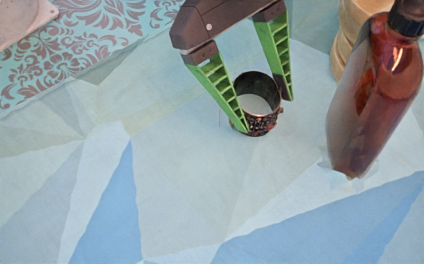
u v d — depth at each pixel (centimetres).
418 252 51.3
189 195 53.6
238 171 55.3
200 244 50.8
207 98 60.2
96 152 55.8
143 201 53.0
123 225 51.5
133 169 54.9
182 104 59.6
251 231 51.8
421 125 59.4
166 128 57.8
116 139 56.8
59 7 67.0
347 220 52.8
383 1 53.0
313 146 57.3
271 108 59.3
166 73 61.9
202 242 51.0
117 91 60.2
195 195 53.6
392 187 55.0
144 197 53.2
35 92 59.8
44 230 51.0
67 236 50.7
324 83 62.1
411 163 56.7
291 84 56.2
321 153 56.8
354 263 50.5
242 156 56.3
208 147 56.7
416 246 51.6
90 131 57.2
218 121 58.6
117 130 57.4
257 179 54.9
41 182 53.7
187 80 61.5
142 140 56.9
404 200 54.3
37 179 53.8
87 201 52.8
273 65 55.7
